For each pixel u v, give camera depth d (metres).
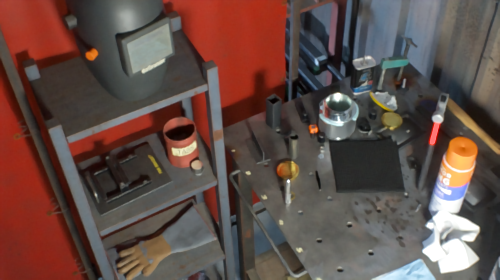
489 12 1.908
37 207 1.735
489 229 1.617
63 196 1.746
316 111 1.948
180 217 2.110
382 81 1.990
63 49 1.601
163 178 1.755
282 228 1.634
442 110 1.471
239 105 2.096
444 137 1.855
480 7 1.936
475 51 2.024
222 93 2.011
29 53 1.568
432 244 1.534
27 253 1.812
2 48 1.366
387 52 2.505
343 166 1.769
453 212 1.608
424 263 1.547
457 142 1.498
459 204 1.592
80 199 1.526
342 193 1.713
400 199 1.693
